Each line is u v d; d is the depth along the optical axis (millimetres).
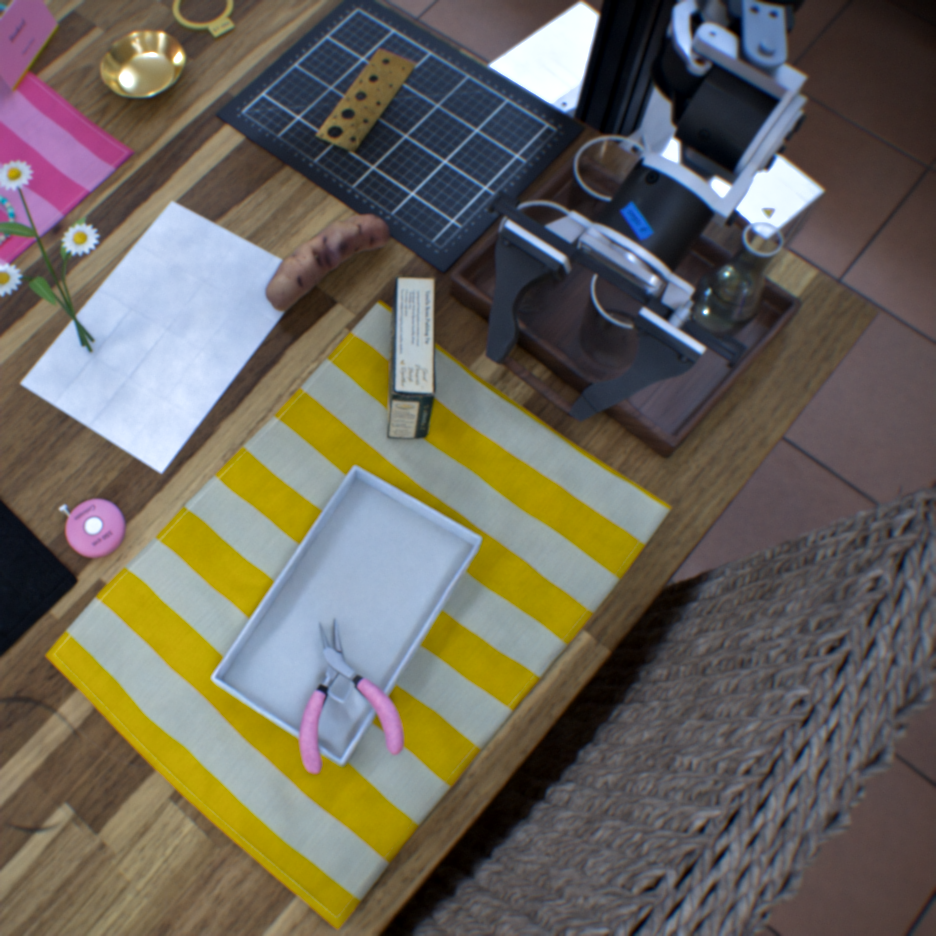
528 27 1951
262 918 721
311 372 875
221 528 829
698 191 538
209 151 970
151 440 864
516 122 951
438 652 779
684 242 551
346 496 826
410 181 936
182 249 931
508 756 748
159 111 993
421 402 771
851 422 1606
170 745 769
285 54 1004
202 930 721
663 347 560
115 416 875
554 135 943
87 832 752
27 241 947
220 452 855
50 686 794
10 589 822
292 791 750
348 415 856
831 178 1774
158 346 896
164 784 761
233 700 778
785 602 625
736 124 528
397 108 968
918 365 1632
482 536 809
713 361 840
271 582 810
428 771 745
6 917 734
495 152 941
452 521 790
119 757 770
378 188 936
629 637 906
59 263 937
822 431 1605
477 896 680
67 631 807
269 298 871
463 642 780
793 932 1349
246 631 773
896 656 514
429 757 749
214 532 828
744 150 532
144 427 869
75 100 1007
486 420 844
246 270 917
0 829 758
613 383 573
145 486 849
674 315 549
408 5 1995
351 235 877
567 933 511
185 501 842
